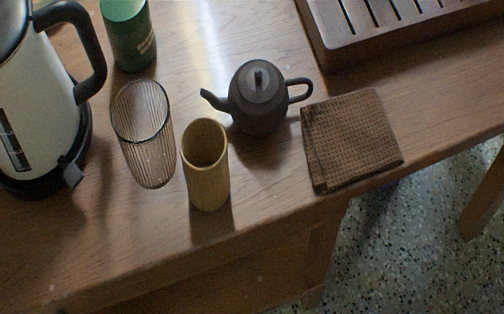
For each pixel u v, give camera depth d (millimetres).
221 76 831
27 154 685
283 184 752
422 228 1366
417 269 1319
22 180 721
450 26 848
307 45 855
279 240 875
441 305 1277
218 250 739
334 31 806
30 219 731
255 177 757
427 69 835
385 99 811
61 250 711
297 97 784
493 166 1136
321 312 1279
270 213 734
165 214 734
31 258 706
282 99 743
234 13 885
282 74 831
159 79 830
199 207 733
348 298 1292
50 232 723
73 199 744
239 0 897
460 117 796
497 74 832
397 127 790
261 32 867
